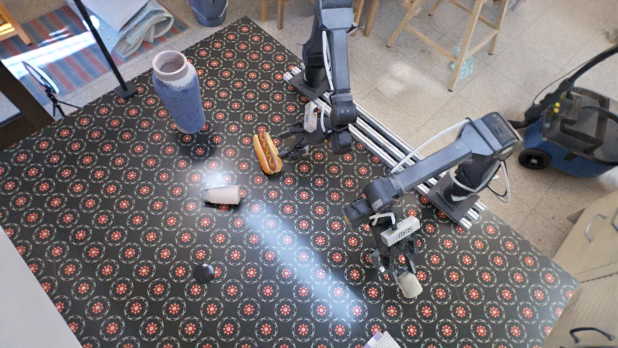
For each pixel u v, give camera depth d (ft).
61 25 7.938
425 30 8.813
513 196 6.817
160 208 3.463
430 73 8.149
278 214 3.528
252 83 4.275
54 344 2.515
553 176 7.100
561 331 4.042
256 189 3.635
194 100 3.464
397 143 3.999
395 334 3.098
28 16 8.008
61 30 7.871
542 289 3.383
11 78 5.668
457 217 3.567
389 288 3.277
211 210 3.494
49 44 7.659
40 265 3.136
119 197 3.483
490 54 8.556
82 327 2.938
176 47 7.919
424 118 7.529
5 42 7.579
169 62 3.382
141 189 3.539
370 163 3.883
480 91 8.010
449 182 3.748
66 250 3.212
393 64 8.190
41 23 7.908
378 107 7.571
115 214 3.401
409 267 2.947
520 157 6.981
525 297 3.335
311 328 3.069
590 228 5.451
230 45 4.535
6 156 3.591
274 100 4.181
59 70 7.357
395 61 8.240
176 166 3.686
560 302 3.339
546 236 6.482
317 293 3.207
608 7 9.829
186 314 3.044
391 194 2.447
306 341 3.019
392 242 2.562
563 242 5.890
